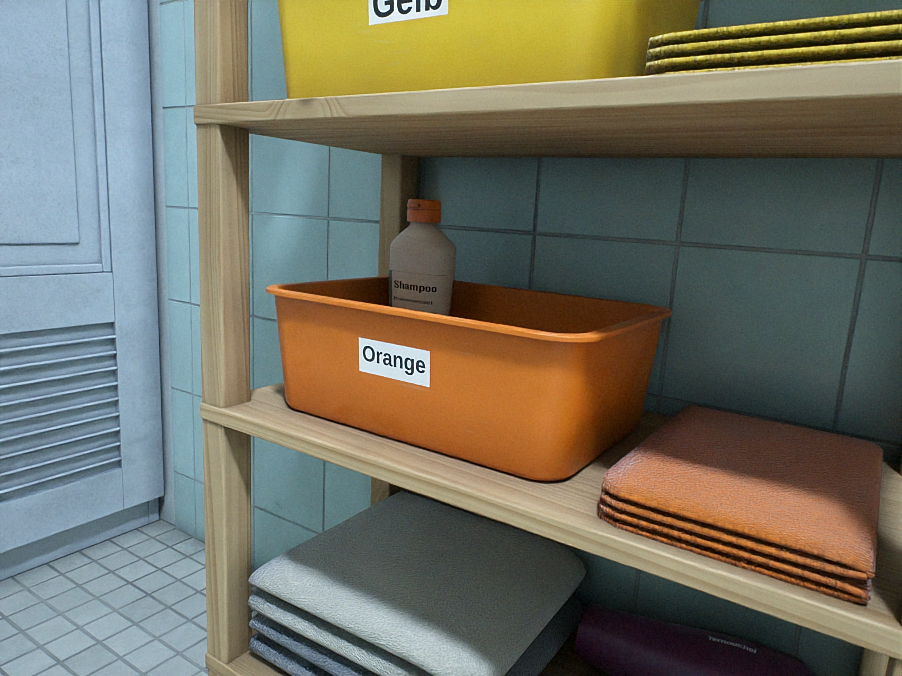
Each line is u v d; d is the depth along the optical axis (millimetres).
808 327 570
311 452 526
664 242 630
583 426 463
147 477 1144
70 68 948
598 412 484
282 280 931
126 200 1038
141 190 1056
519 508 423
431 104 419
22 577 1000
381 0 467
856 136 410
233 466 606
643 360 552
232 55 540
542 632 646
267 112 503
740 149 512
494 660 534
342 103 460
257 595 633
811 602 333
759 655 563
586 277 677
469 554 677
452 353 475
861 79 292
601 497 408
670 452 471
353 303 511
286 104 490
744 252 590
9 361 940
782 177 566
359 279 679
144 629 896
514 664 598
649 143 506
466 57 442
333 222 862
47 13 909
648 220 634
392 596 594
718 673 559
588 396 458
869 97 293
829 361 564
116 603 950
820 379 570
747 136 437
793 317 575
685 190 613
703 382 626
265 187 925
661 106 343
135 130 1033
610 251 660
